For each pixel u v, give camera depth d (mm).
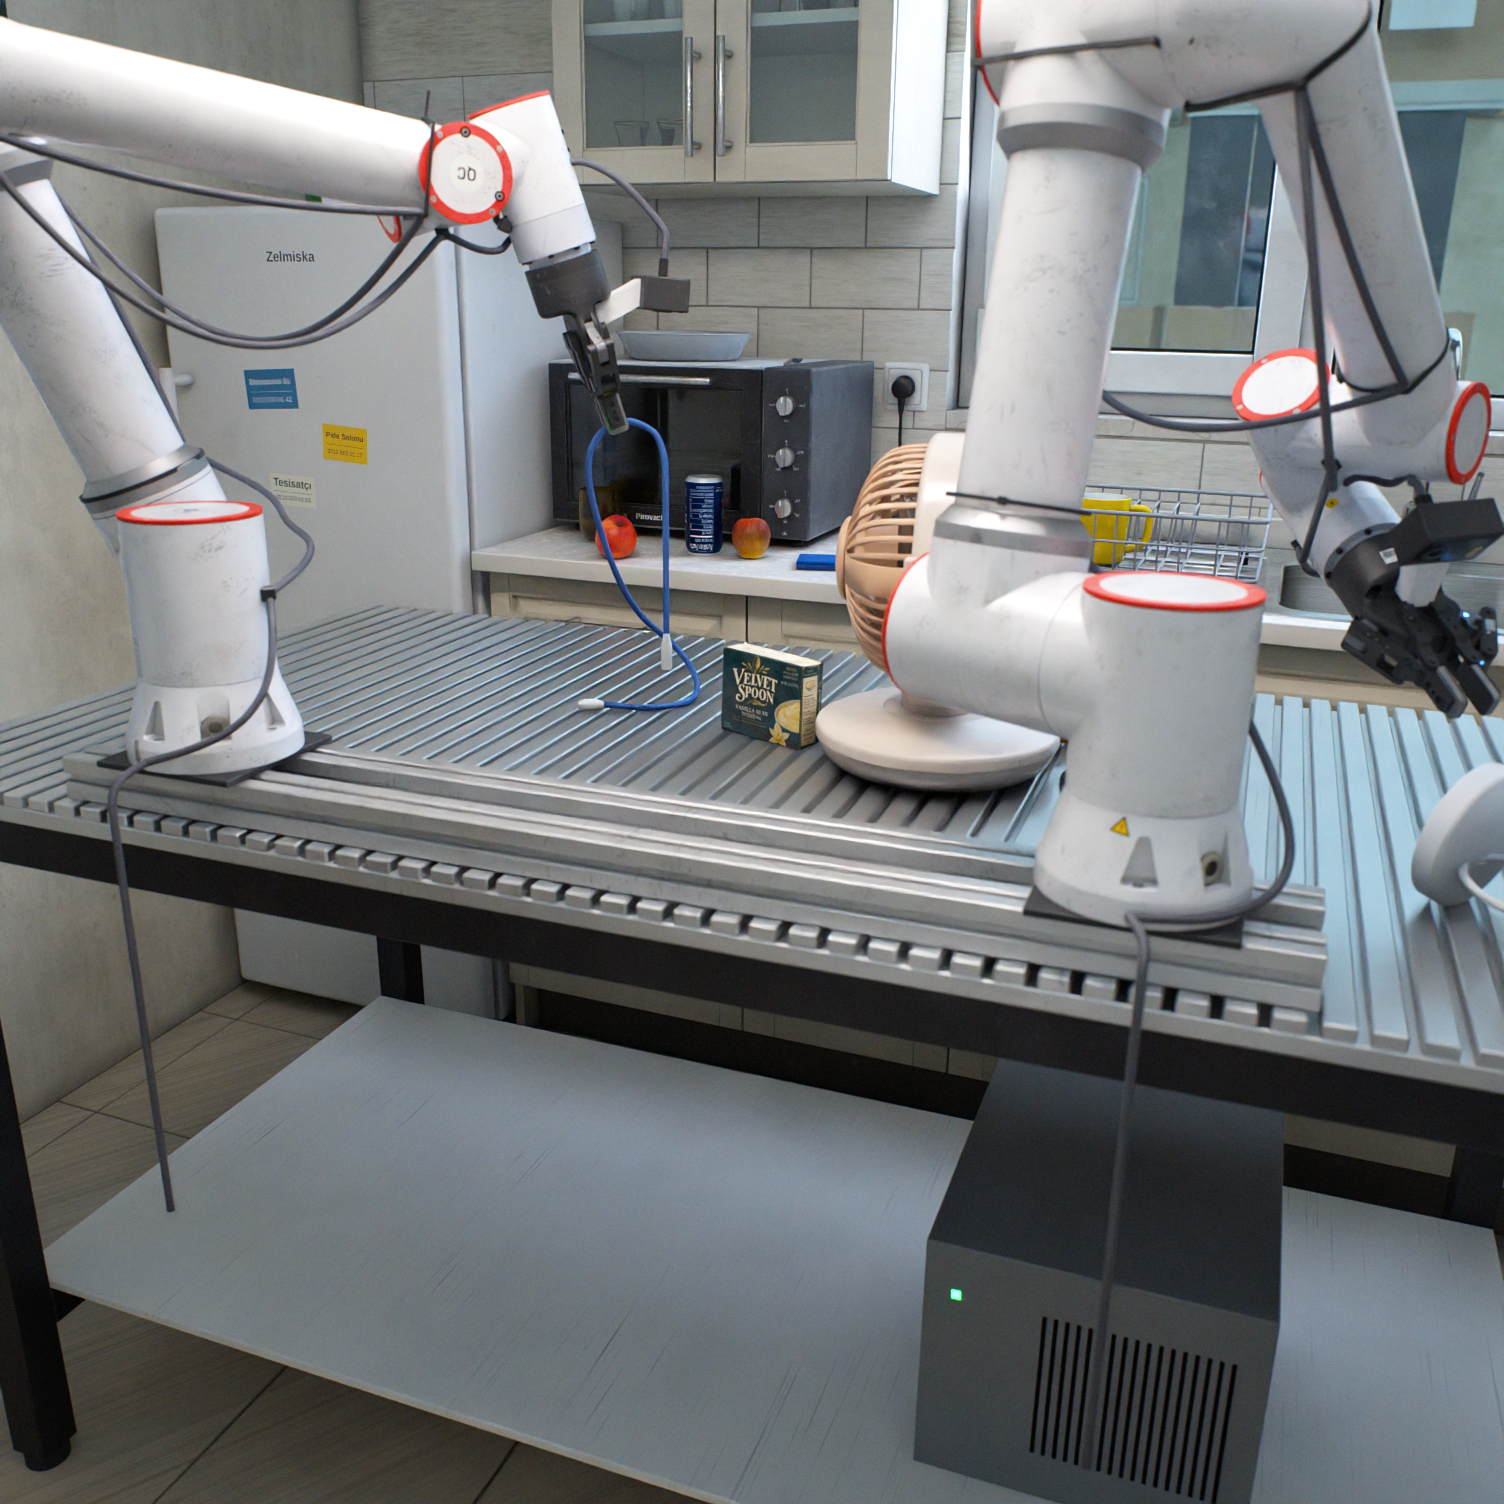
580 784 1167
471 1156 1763
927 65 2188
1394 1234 1636
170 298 2219
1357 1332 1478
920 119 2189
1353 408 1084
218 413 2251
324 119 1094
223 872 1188
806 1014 1022
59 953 2255
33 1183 2076
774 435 2181
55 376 1180
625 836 1064
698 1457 1309
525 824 1077
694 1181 1719
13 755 1345
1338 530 1174
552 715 1496
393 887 1113
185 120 1049
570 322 1356
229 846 1165
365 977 2494
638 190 2335
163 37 2217
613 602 2155
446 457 2120
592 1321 1481
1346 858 1169
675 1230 1628
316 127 1090
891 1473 1294
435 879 1096
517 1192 1693
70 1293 1524
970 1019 976
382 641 1803
